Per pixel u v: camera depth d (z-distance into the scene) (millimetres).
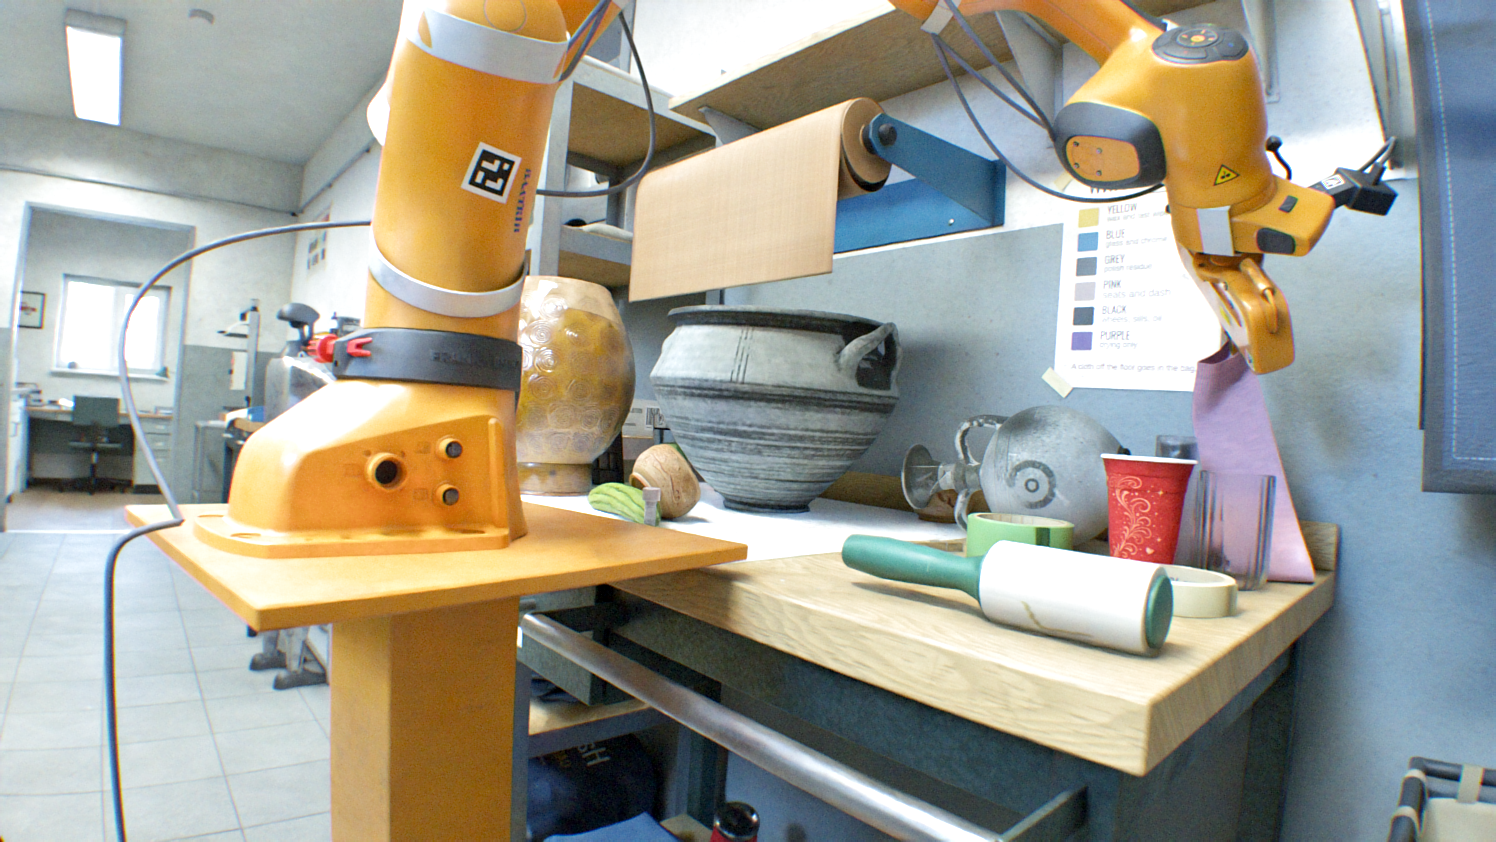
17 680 2042
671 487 828
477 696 519
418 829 483
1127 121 591
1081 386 977
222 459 4976
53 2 2774
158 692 2198
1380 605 711
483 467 499
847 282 1294
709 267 1061
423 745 487
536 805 1363
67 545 3986
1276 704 718
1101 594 411
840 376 898
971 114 728
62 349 6315
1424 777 601
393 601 351
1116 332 946
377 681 478
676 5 1746
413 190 485
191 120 4356
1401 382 712
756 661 584
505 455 510
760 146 1000
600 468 1222
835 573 608
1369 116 738
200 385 4871
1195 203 599
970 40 1034
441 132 469
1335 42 763
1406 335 710
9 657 2205
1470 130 543
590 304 1025
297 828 1582
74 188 4281
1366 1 613
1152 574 403
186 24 3138
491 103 462
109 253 6491
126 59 3453
